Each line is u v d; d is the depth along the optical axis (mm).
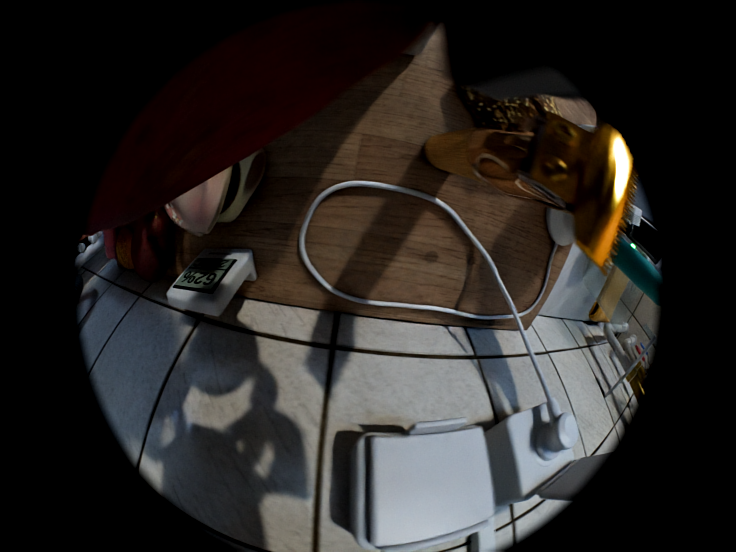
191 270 149
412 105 116
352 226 179
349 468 107
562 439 63
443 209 168
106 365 66
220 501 51
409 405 159
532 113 74
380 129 130
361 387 168
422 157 143
